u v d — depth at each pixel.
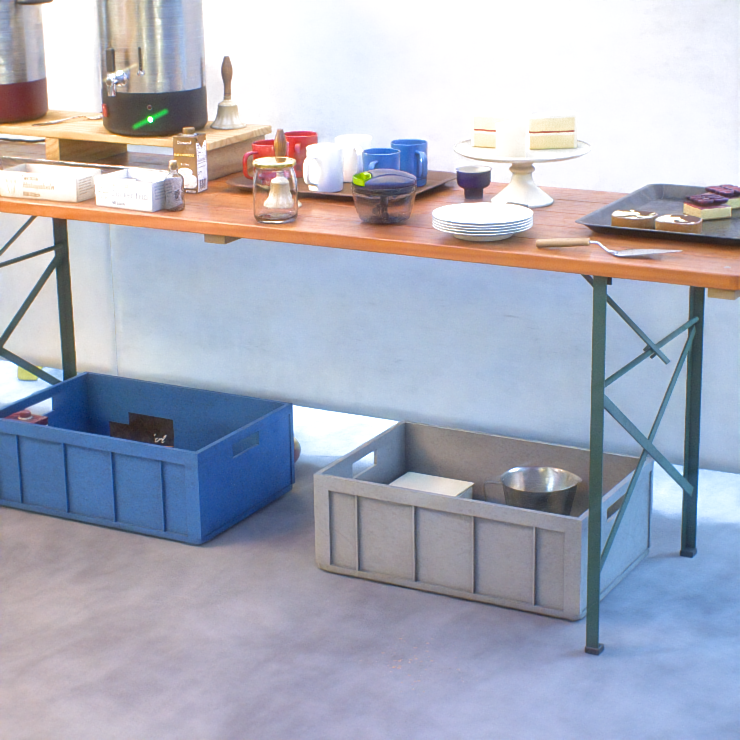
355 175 3.588
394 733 3.196
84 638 3.591
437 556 3.741
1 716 3.282
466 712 3.267
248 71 4.477
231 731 3.213
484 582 3.702
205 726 3.233
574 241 3.320
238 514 4.152
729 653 3.480
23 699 3.344
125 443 4.051
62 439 4.137
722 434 4.125
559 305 4.231
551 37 4.069
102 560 3.970
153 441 4.112
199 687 3.379
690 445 3.887
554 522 3.579
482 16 4.142
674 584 3.796
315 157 3.838
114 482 4.104
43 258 4.942
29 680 3.418
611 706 3.280
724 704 3.281
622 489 3.734
